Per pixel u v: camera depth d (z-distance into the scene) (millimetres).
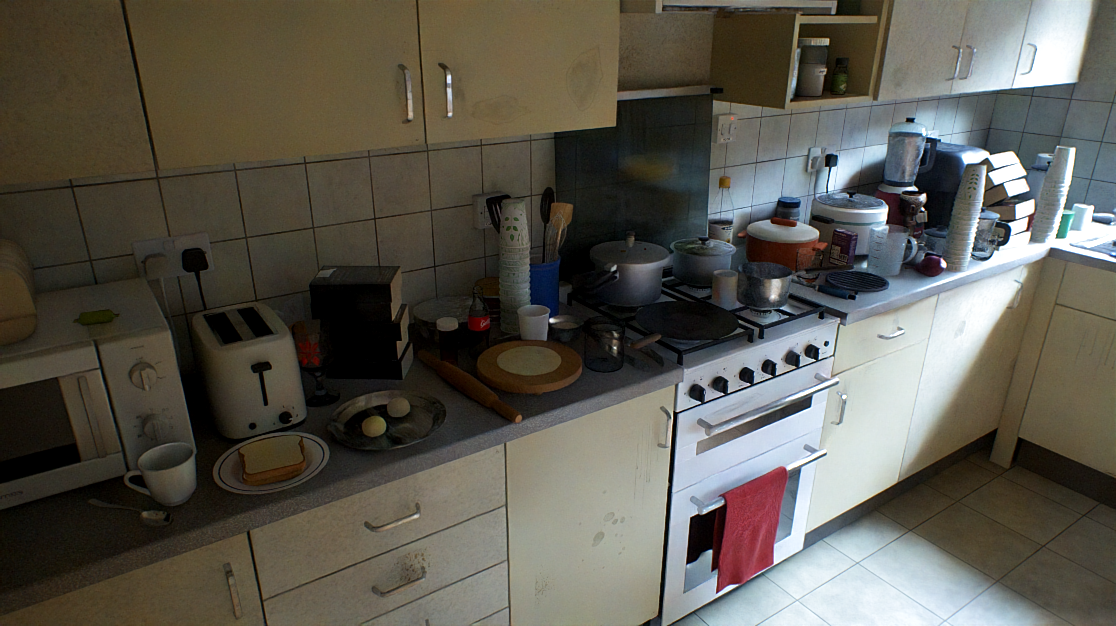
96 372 1195
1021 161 3200
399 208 1825
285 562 1299
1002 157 2561
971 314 2482
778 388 1970
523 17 1497
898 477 2577
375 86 1375
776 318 2045
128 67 1150
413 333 1879
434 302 1876
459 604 1573
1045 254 2609
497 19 1467
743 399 1897
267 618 1316
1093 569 2403
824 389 1988
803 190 2685
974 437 2834
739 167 2458
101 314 1255
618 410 1656
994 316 2586
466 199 1922
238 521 1202
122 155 1184
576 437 1608
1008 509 2692
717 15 1751
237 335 1419
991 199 2540
